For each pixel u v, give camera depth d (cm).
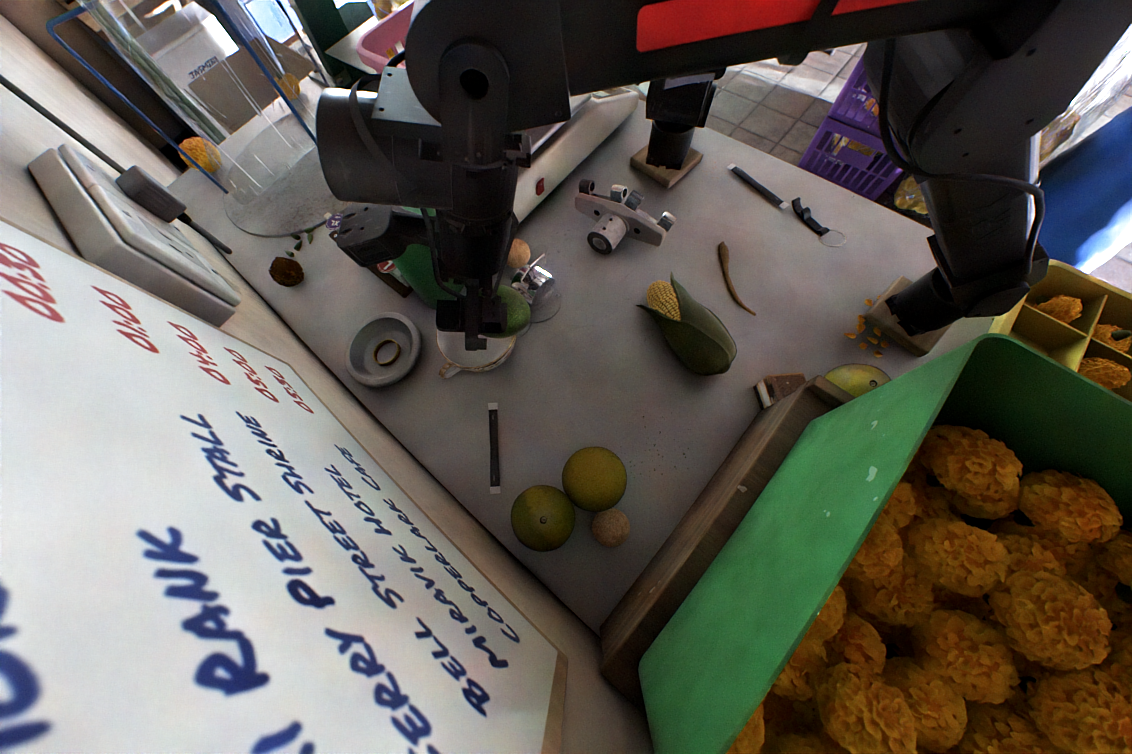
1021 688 17.1
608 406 44.7
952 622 18.2
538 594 35.7
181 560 8.9
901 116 18.0
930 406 16.8
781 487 26.7
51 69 106.1
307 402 27.7
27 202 21.7
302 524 14.3
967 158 17.8
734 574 23.4
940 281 36.9
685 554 29.8
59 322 12.7
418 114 18.5
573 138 50.7
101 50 158.5
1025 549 18.7
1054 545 19.4
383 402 48.5
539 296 46.4
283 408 23.0
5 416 8.3
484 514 42.2
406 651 12.5
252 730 6.9
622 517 37.4
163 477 10.7
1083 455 18.2
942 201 22.7
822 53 174.6
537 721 14.4
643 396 44.5
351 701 9.2
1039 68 13.7
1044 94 14.7
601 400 45.0
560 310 49.8
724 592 22.8
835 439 24.0
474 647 16.0
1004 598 16.8
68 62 153.4
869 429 20.7
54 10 142.5
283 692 8.1
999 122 15.9
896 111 18.3
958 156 17.7
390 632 12.7
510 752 11.8
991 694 16.6
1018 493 19.8
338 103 18.9
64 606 6.3
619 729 22.5
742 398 42.9
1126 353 37.3
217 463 13.3
